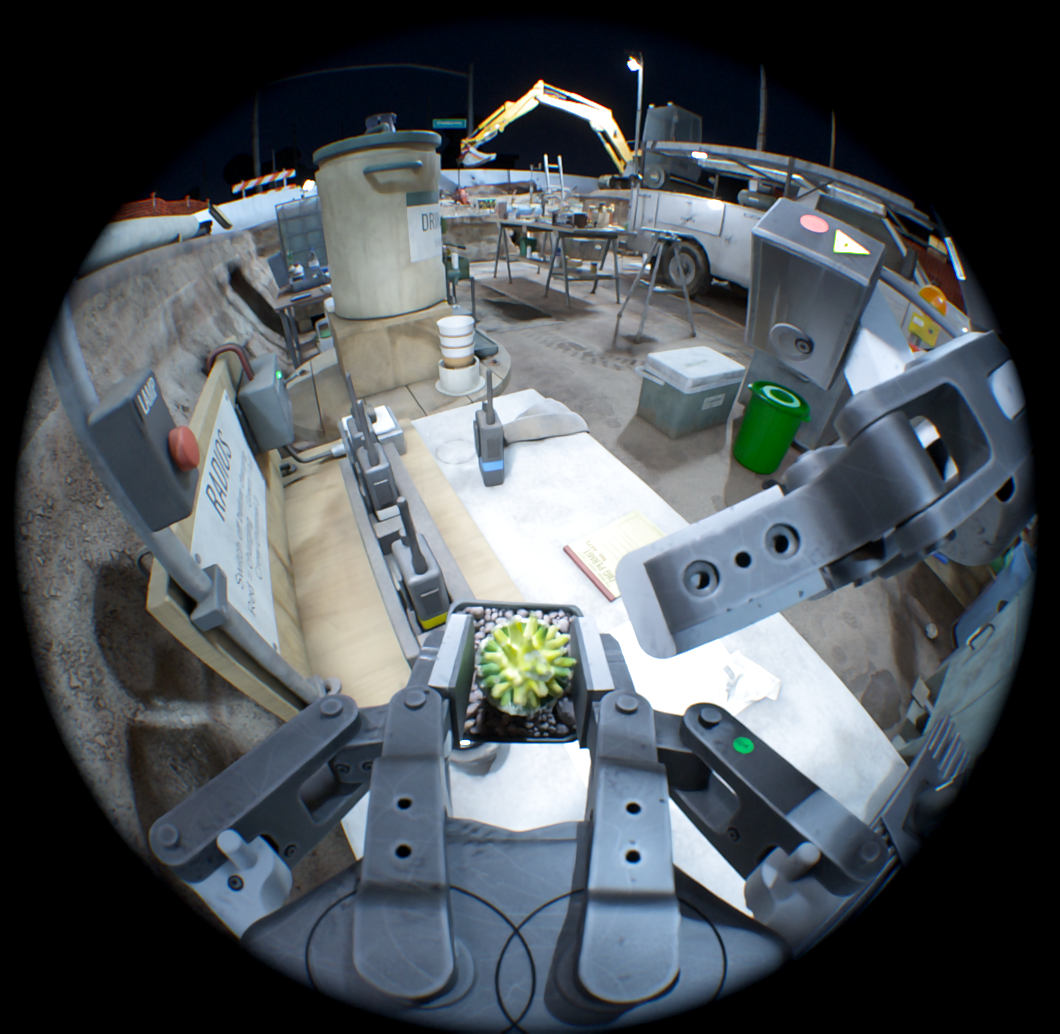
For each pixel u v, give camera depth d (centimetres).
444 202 814.7
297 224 271.4
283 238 275.1
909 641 115.4
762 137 448.8
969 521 7.2
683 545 6.5
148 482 12.3
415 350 93.5
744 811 5.6
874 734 33.4
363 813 30.5
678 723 8.0
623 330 336.8
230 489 32.9
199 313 174.1
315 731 6.8
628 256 725.9
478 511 60.3
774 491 6.7
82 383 8.6
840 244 8.2
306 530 54.3
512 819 31.4
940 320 10.4
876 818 24.8
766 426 170.7
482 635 14.7
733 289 535.3
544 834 5.3
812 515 5.7
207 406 31.0
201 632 18.7
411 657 36.3
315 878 54.4
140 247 126.1
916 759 28.3
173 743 52.5
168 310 129.9
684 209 383.1
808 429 188.9
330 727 7.0
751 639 45.0
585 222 319.5
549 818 31.5
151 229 128.7
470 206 536.0
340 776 7.4
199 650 19.1
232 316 228.2
